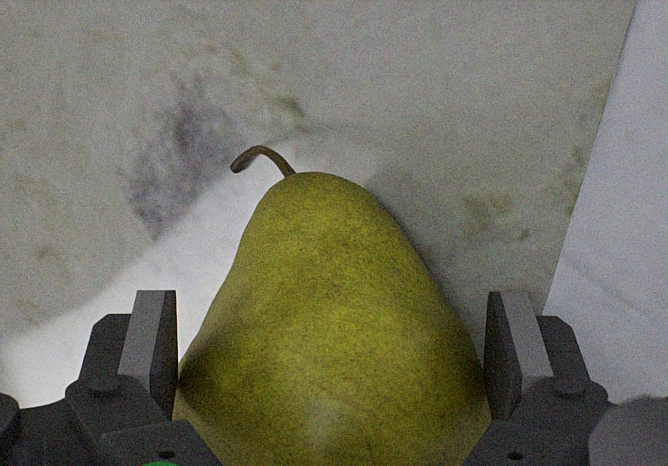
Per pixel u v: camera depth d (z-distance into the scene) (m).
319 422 0.277
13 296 0.423
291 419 0.278
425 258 0.320
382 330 0.284
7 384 0.443
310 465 0.276
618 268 0.292
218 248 0.361
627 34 0.271
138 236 0.378
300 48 0.319
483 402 0.297
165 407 0.275
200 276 0.369
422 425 0.282
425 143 0.308
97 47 0.360
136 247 0.380
